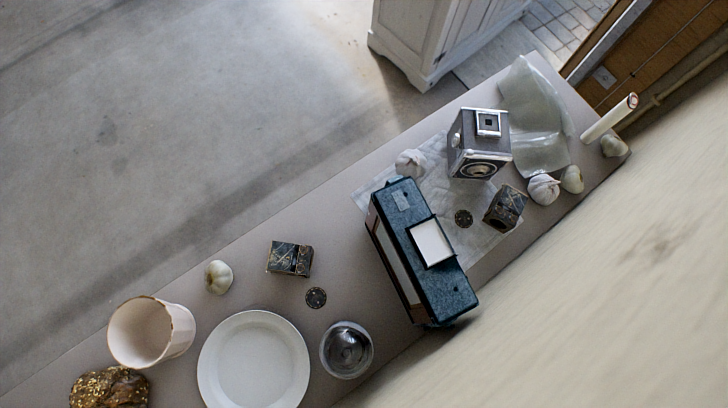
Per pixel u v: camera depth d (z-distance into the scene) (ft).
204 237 4.884
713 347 0.350
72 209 4.902
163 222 4.919
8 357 4.192
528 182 1.971
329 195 1.885
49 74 5.636
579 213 1.666
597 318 0.626
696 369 0.343
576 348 0.585
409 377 1.169
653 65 2.475
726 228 0.540
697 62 2.238
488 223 1.858
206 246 4.846
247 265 1.745
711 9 1.942
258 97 5.651
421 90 5.801
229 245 1.772
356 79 5.854
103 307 4.499
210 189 5.113
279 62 5.892
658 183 1.099
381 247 1.723
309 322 1.675
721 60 2.094
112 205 4.956
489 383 0.707
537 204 1.930
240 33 6.061
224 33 6.047
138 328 1.537
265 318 1.622
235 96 5.638
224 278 1.600
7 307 4.397
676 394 0.336
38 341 4.293
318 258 1.775
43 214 4.851
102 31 5.974
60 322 4.395
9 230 4.741
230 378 1.561
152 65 5.768
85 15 6.089
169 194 5.056
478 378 0.770
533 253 1.613
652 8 2.292
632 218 0.992
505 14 5.992
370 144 5.477
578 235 1.297
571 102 2.169
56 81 5.595
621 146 1.933
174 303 1.667
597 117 2.145
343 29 6.192
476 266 1.802
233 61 5.859
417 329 1.689
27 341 4.280
